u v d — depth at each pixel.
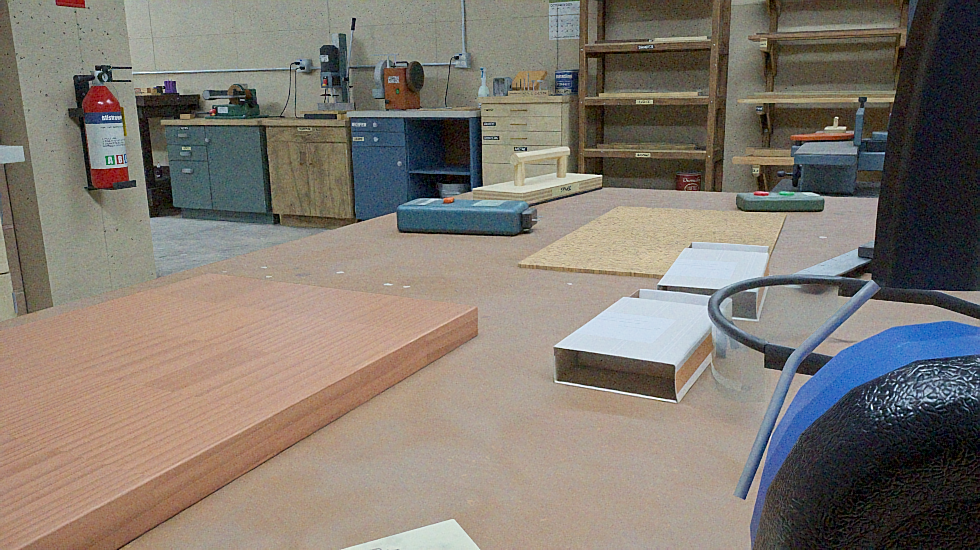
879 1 4.527
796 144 2.883
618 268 0.654
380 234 0.843
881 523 0.152
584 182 1.132
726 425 0.359
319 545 0.269
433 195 5.785
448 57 5.737
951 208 0.184
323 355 0.404
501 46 5.548
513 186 1.059
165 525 0.283
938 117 0.176
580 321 0.520
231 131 6.002
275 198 5.963
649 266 0.659
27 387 0.366
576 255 0.706
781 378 0.198
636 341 0.414
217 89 6.701
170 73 6.882
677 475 0.313
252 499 0.300
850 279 0.457
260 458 0.327
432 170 5.411
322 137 5.663
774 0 4.675
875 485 0.148
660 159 5.250
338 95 5.927
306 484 0.311
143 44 6.941
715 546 0.265
